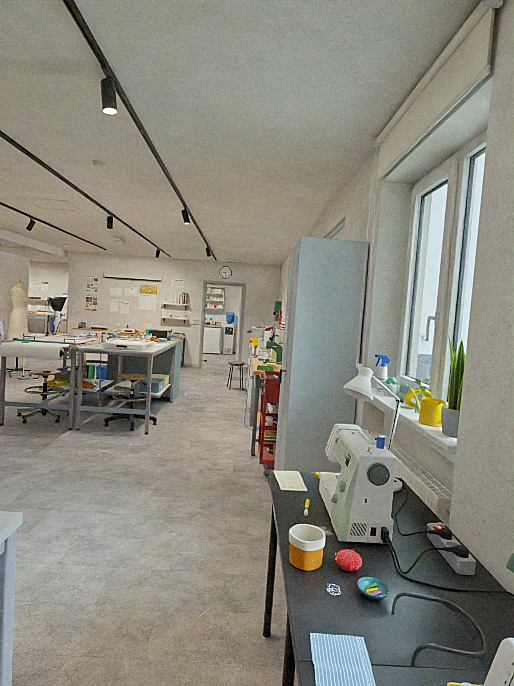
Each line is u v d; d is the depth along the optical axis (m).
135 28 1.811
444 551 1.309
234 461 4.162
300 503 1.624
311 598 1.083
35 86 2.370
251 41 1.844
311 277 2.861
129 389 5.673
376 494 1.345
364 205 3.082
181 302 10.333
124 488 3.389
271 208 4.779
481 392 1.432
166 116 2.634
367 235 2.950
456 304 2.115
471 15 1.543
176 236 7.147
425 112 1.985
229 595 2.205
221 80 2.176
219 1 1.618
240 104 2.415
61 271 14.066
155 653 1.807
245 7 1.640
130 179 4.030
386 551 1.328
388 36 1.751
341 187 3.830
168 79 2.201
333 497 1.426
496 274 1.391
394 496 1.748
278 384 3.729
